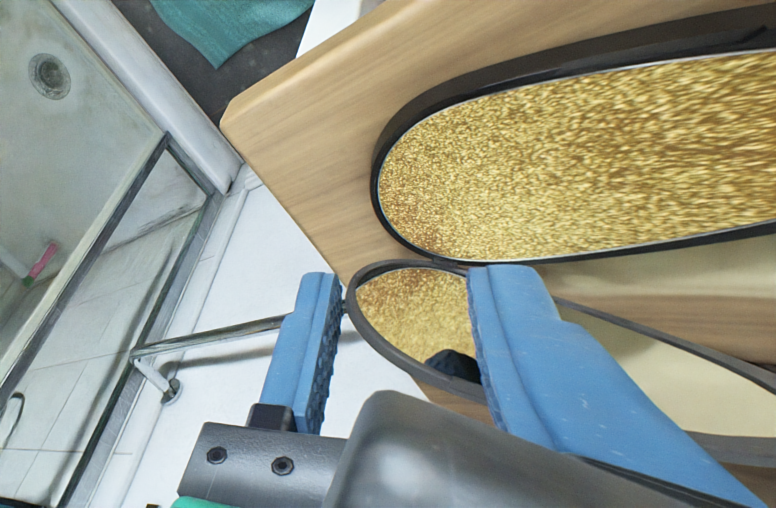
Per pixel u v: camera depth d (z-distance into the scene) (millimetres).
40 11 1019
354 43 150
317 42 227
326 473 91
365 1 231
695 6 128
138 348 679
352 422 471
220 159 1096
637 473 86
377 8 154
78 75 1086
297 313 141
